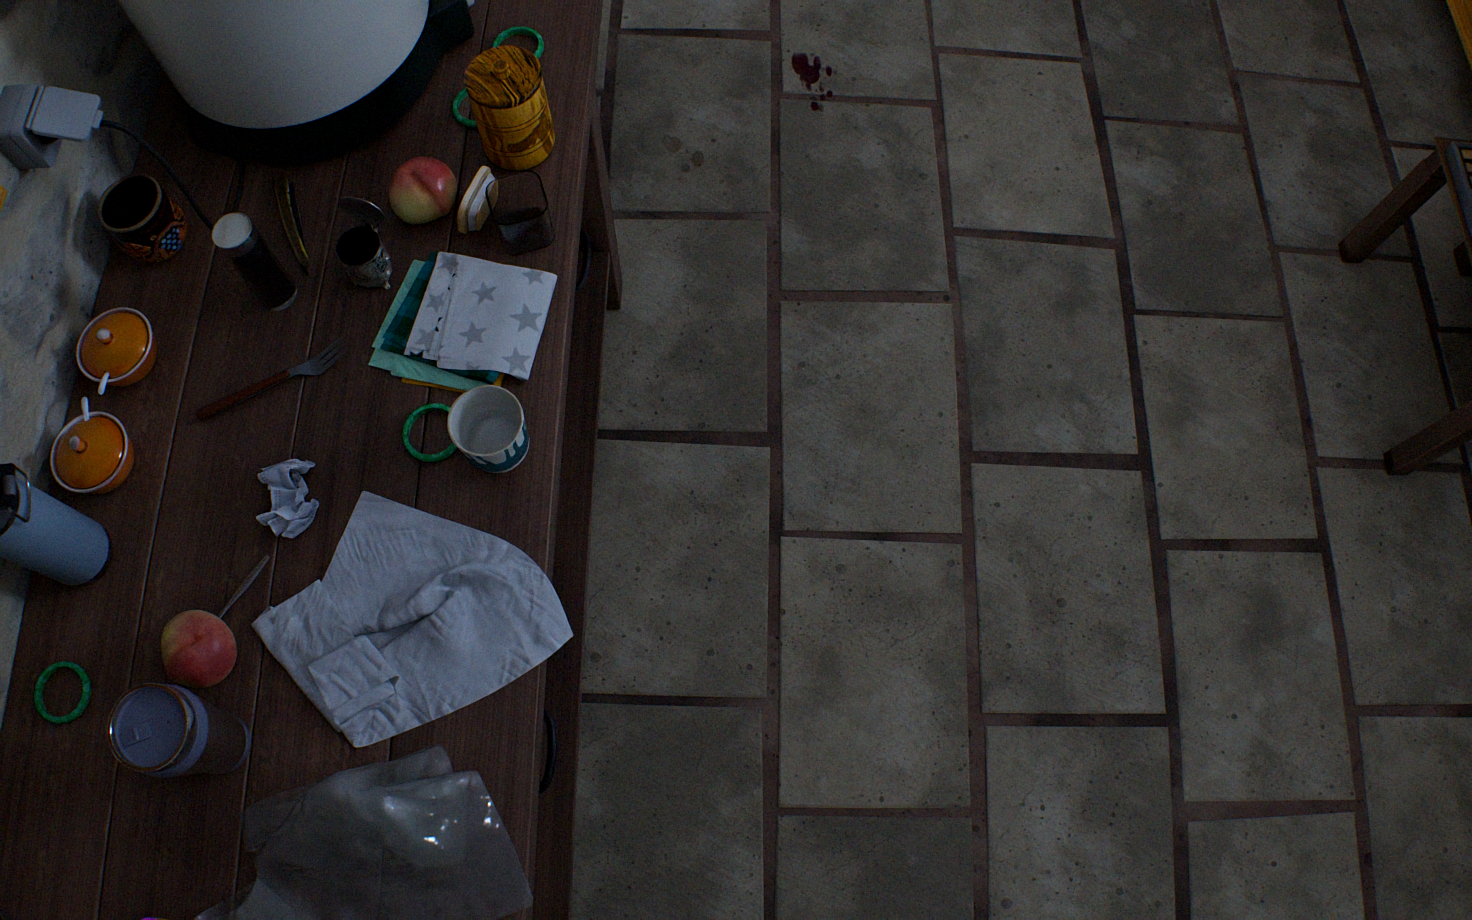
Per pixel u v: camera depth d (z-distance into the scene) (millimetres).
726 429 2133
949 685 1959
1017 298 2235
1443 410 2154
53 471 1137
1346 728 1926
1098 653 1978
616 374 2170
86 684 1092
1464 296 2253
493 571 1134
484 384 1211
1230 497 2085
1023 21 2504
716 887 1835
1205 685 1957
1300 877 1831
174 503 1175
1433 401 2161
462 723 1095
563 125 1351
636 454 2114
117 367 1177
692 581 2027
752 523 2066
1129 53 2473
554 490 1191
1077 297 2237
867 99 2416
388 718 1094
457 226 1299
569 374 1907
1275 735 1923
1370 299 2247
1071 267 2262
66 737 1082
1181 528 2062
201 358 1238
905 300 2236
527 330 1232
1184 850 1855
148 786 1066
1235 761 1907
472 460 1126
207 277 1278
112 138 1282
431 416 1212
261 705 1099
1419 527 2064
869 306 2224
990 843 1860
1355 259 2259
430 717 1096
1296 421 2144
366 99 1259
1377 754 1904
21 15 1067
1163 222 2305
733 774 1903
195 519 1169
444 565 1151
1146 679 1960
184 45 1097
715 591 2020
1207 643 1985
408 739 1089
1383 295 2252
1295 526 2065
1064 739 1922
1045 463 2113
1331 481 2099
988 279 2250
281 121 1230
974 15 2508
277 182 1314
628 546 2050
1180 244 2286
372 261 1211
